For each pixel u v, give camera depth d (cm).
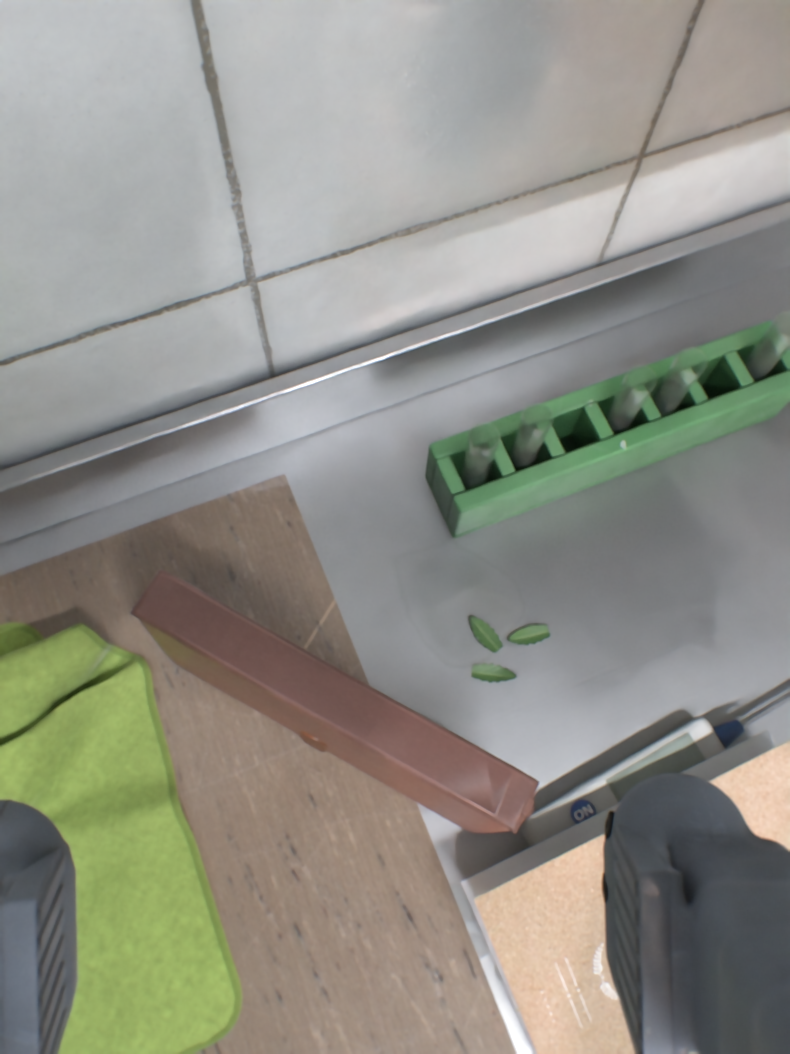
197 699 48.5
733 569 52.2
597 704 49.3
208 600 39.3
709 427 51.8
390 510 52.6
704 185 48.8
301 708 38.3
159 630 38.8
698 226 52.6
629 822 19.0
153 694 48.4
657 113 41.4
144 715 48.0
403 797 47.3
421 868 46.2
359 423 54.3
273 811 46.8
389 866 46.2
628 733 48.9
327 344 48.3
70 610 49.9
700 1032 15.8
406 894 45.8
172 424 47.3
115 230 34.7
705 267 54.4
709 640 50.7
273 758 47.7
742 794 43.7
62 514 50.6
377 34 31.2
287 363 48.4
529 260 48.6
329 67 31.7
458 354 52.0
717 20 37.3
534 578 51.5
